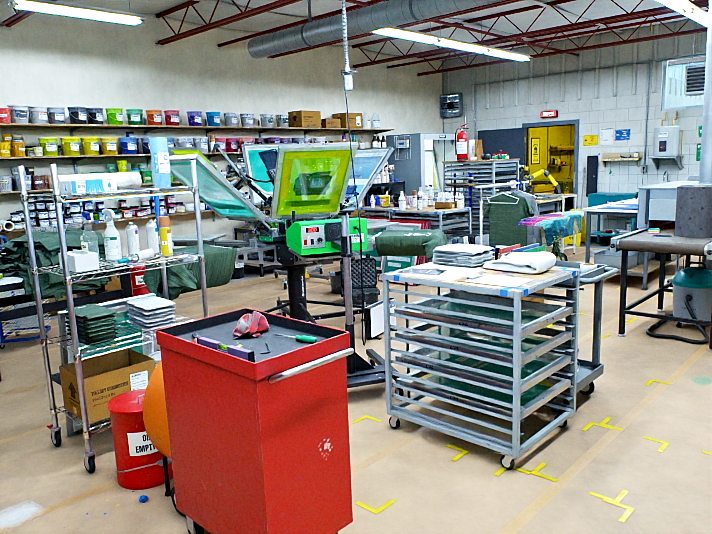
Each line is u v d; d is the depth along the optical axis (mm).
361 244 4036
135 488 2934
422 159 10259
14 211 6552
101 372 3499
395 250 5123
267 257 5233
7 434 3615
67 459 3272
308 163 4393
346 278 3865
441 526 2550
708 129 5239
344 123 9678
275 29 7342
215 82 8233
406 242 5038
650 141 9506
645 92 9447
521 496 2750
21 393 4284
